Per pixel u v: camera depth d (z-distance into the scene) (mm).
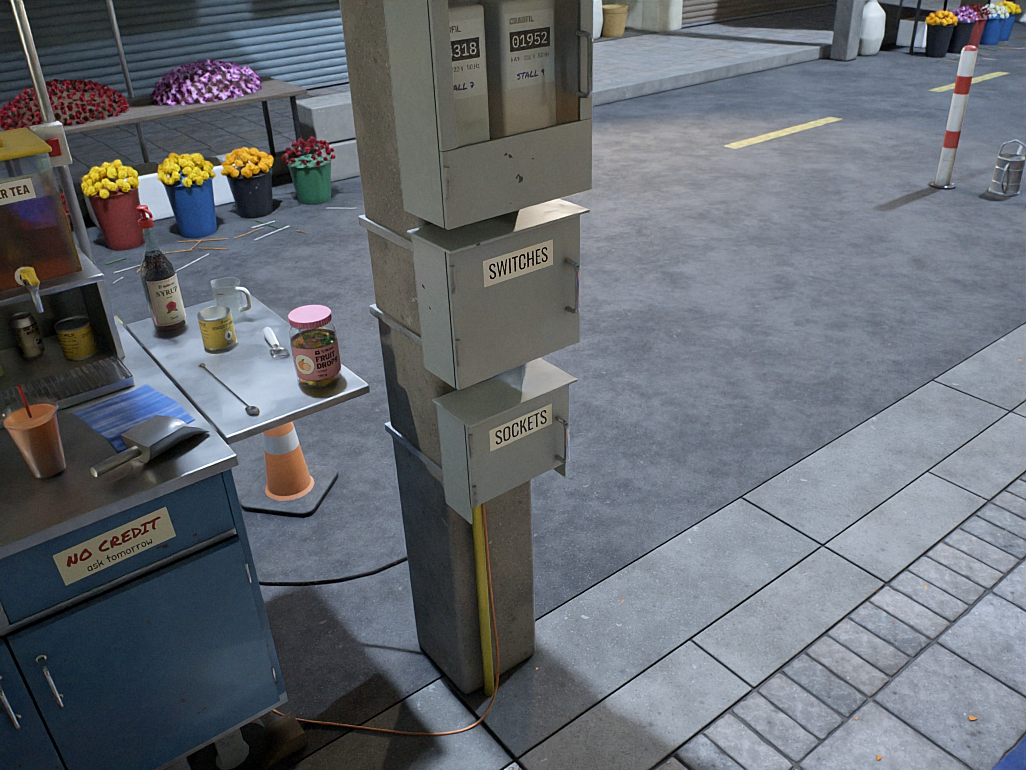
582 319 4097
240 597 1721
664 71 8774
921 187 5656
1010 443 3083
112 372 1834
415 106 1381
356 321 4168
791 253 4726
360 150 1667
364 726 2133
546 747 2062
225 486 1626
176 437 1588
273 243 5156
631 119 7553
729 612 2435
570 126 1502
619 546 2685
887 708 2124
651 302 4235
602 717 2131
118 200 4992
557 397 1796
